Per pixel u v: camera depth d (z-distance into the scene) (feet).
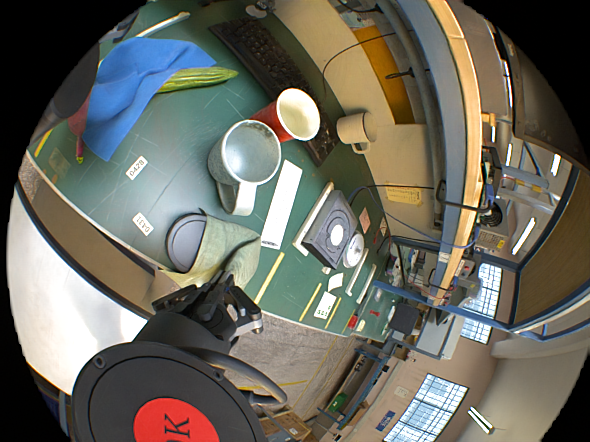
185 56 0.409
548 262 0.728
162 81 0.369
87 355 0.402
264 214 1.159
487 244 1.170
